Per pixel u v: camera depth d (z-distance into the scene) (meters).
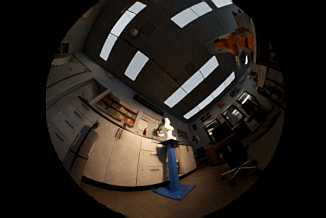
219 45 0.405
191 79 2.408
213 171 0.487
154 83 2.449
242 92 1.926
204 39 1.337
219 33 0.983
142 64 1.935
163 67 2.086
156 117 2.474
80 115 0.302
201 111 3.717
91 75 1.047
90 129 0.243
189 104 3.255
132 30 0.636
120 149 0.508
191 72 2.228
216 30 0.932
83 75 0.764
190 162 1.069
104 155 0.313
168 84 2.517
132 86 2.426
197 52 1.717
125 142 0.625
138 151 0.658
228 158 0.386
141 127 1.625
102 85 1.328
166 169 0.668
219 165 0.603
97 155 0.251
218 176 0.265
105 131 0.506
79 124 0.251
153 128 1.921
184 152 1.250
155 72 2.182
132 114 1.691
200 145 2.726
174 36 1.375
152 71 2.148
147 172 0.476
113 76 1.963
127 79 2.210
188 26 1.075
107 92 1.382
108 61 1.573
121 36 1.107
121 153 0.479
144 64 1.945
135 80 2.286
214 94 2.938
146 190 0.257
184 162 0.979
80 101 0.355
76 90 0.566
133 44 1.425
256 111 0.527
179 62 1.990
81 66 0.673
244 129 1.225
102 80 1.397
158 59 1.892
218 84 2.562
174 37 1.400
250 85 1.456
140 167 0.487
